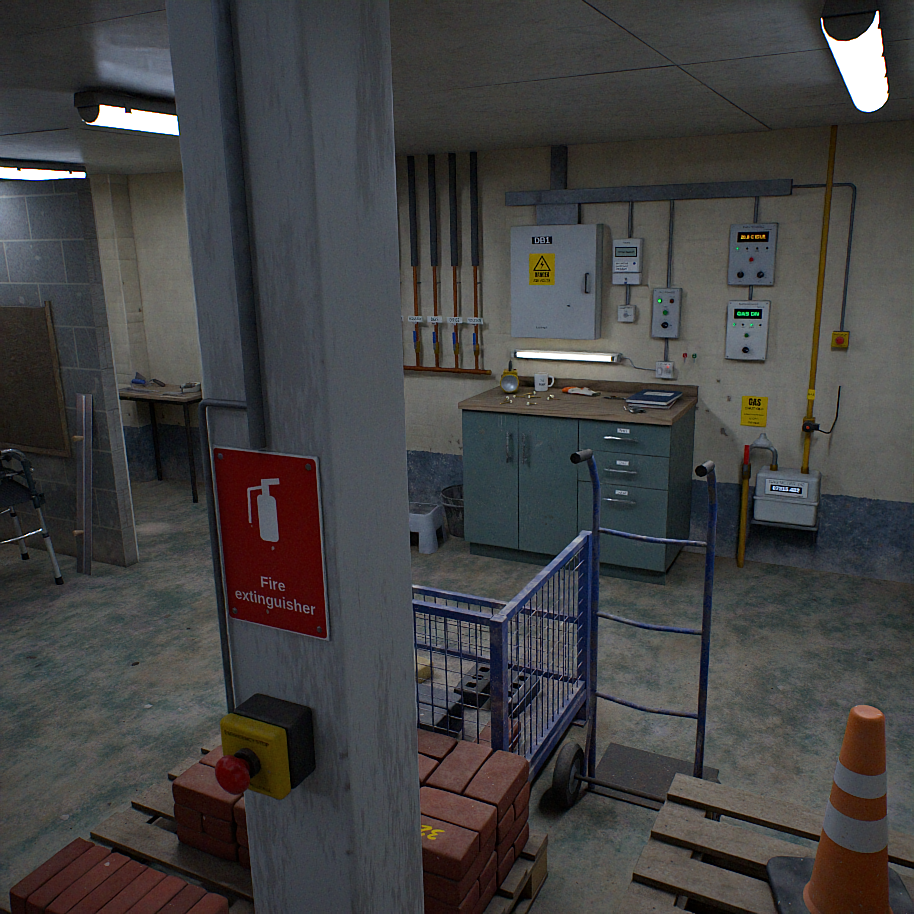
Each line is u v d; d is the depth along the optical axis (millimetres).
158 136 3832
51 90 2603
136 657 3794
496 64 2349
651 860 1903
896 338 4147
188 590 4499
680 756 2995
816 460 4444
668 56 2292
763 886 1822
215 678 3596
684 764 2936
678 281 4545
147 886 2118
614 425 4285
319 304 769
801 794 2784
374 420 867
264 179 759
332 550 827
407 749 1000
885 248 4079
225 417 847
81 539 4725
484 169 4884
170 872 2508
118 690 3521
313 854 938
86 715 3343
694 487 4768
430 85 2653
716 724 3182
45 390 4766
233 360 825
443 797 2174
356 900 930
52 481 4940
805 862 1856
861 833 1637
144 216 6110
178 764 3017
